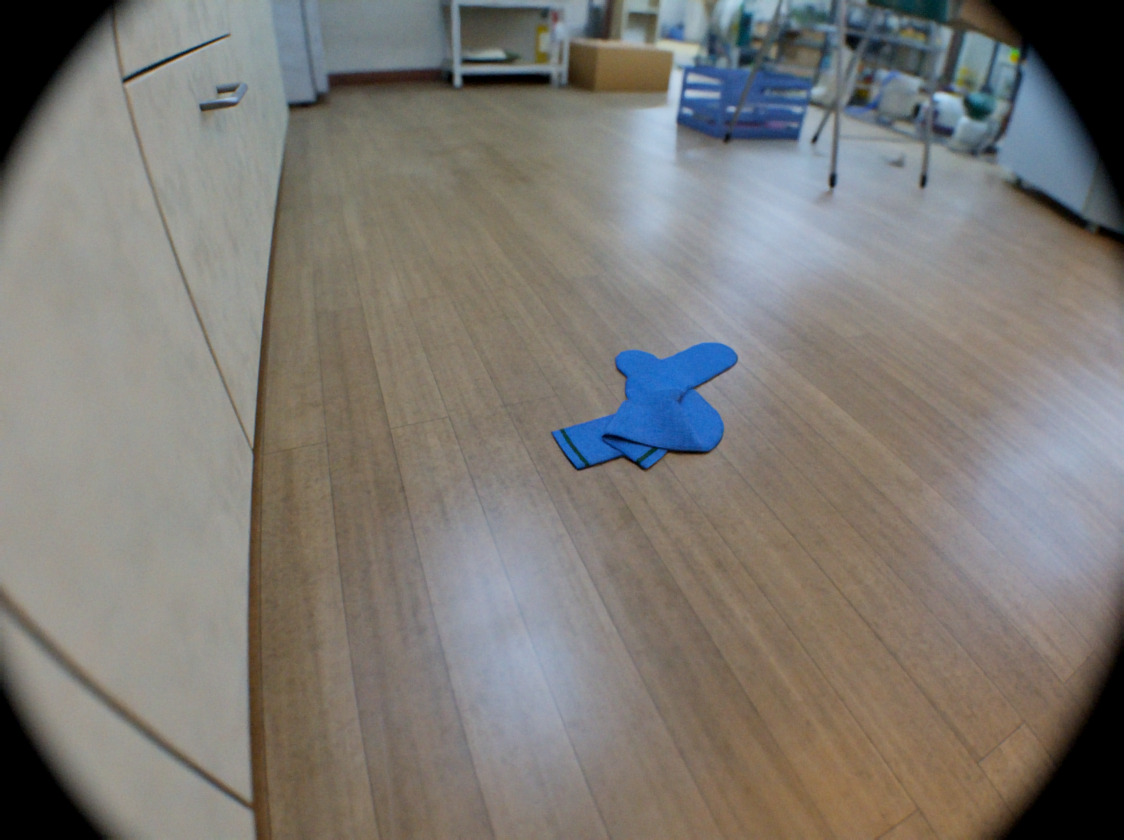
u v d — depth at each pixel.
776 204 1.447
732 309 0.940
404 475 0.597
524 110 2.370
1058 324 1.007
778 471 0.629
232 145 0.616
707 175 1.635
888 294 1.036
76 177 0.208
